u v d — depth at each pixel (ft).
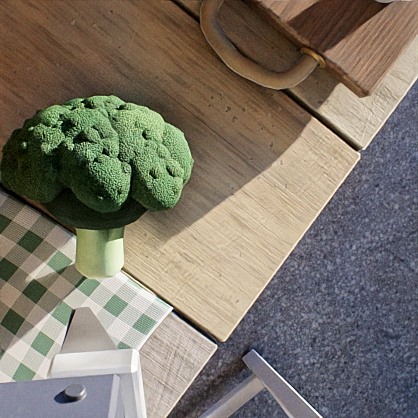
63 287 1.762
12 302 1.743
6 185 1.546
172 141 1.532
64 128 1.450
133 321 1.795
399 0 1.795
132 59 1.776
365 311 4.092
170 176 1.498
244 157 1.835
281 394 3.162
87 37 1.755
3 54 1.721
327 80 1.867
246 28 1.824
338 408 4.083
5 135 1.728
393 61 1.800
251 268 1.848
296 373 4.031
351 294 4.073
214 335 1.841
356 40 1.779
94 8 1.755
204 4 1.743
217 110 1.818
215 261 1.831
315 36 1.762
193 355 1.829
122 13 1.768
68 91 1.751
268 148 1.845
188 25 1.798
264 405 4.005
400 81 1.902
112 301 1.784
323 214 4.028
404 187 4.108
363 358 4.099
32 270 1.748
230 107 1.824
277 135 1.848
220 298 1.836
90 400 0.623
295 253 4.006
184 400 3.923
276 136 1.848
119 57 1.770
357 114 1.884
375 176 4.075
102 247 1.651
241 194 1.837
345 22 1.773
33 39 1.732
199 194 1.817
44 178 1.433
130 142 1.462
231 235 1.836
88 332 0.787
